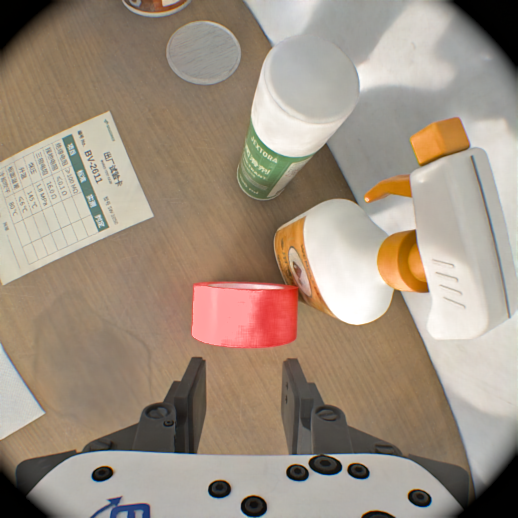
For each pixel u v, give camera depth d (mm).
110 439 87
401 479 58
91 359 332
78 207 332
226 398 352
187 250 349
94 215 335
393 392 381
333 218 206
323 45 165
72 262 331
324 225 208
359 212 206
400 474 60
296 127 171
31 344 323
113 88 339
